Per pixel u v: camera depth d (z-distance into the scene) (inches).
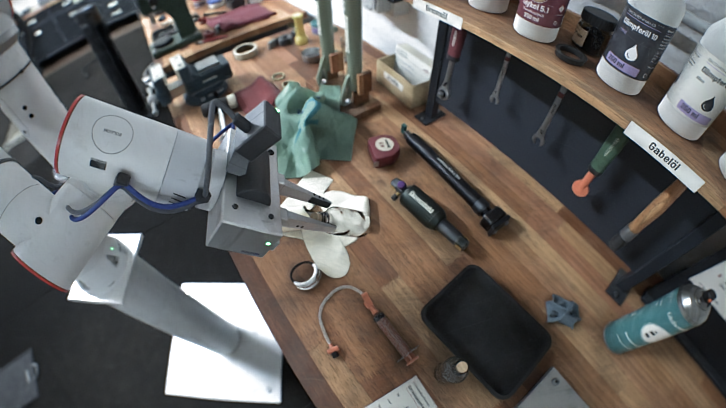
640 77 10.24
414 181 27.06
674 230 14.43
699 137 9.65
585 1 16.56
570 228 23.55
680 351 16.23
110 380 44.40
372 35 45.24
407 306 20.77
